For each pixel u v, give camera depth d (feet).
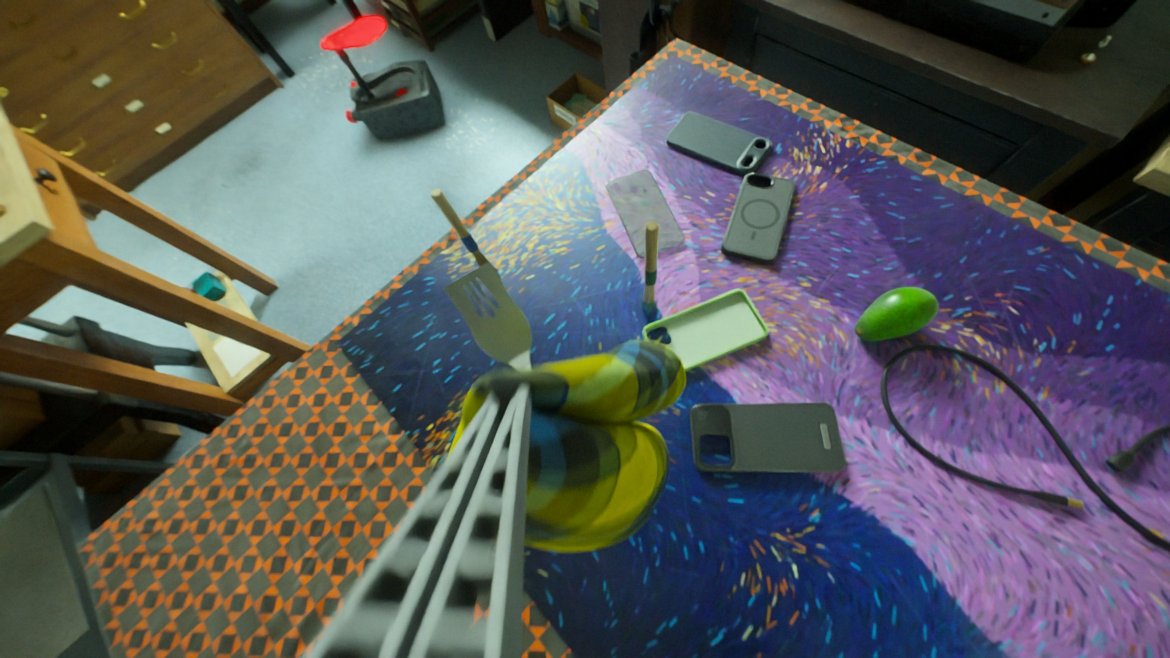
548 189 2.211
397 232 5.883
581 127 2.355
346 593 1.609
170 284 3.510
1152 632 1.236
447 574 0.228
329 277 5.756
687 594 1.440
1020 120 2.336
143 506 1.872
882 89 2.734
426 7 6.993
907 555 1.391
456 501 0.271
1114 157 3.330
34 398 3.980
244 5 8.572
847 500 1.475
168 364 5.201
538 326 1.913
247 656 1.577
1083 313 1.594
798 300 1.778
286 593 1.641
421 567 0.233
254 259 6.090
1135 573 1.291
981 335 1.617
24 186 2.723
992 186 1.853
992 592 1.323
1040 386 1.522
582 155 2.266
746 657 1.352
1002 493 1.417
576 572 1.515
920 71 2.447
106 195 3.984
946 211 1.832
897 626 1.326
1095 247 1.687
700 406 1.631
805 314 1.751
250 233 6.303
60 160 3.652
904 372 1.608
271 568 1.686
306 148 6.854
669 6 2.928
